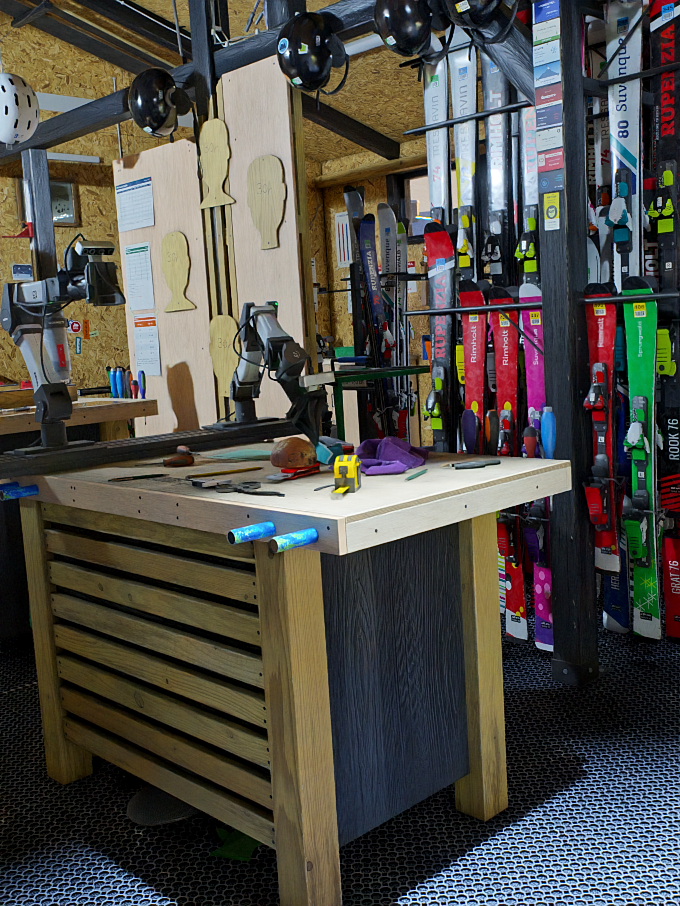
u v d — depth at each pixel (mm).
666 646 3354
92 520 2300
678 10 2818
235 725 2008
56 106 6071
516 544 3209
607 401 2901
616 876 2017
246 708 1952
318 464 2159
